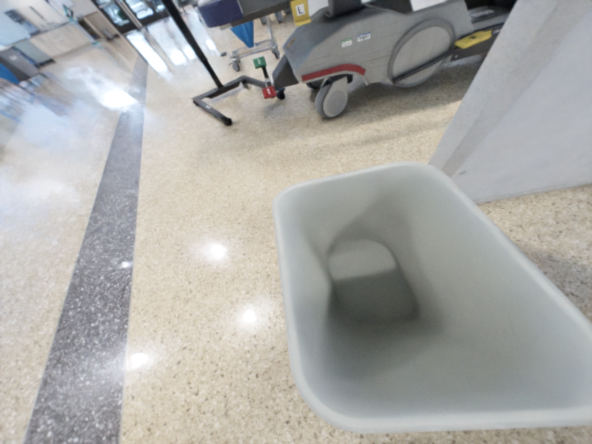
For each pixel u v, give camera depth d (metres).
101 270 0.821
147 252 0.823
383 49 0.827
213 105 1.612
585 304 0.439
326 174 0.858
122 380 0.558
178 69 2.628
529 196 0.607
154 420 0.488
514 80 0.248
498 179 0.497
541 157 0.426
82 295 0.766
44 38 8.285
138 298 0.703
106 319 0.682
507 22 0.224
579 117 0.326
